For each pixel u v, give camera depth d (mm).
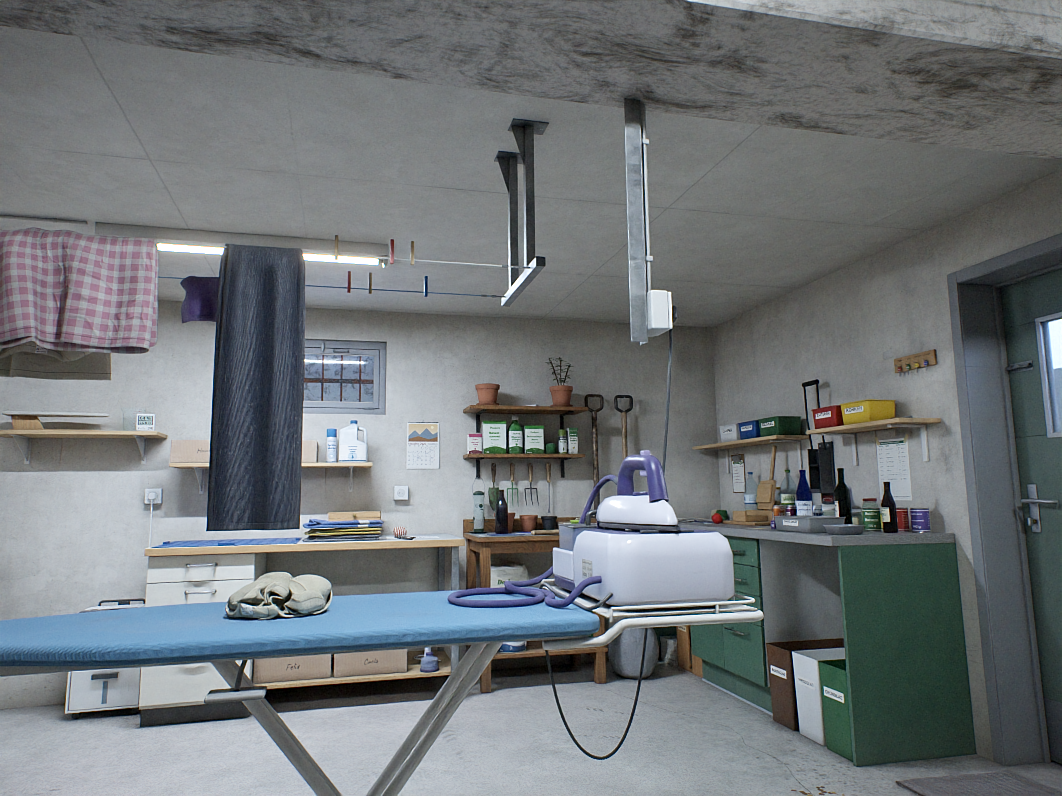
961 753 3131
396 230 3375
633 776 2918
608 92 1683
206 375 4523
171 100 2266
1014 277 3205
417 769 3021
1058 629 3030
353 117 2372
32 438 4250
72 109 2316
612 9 1398
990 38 1538
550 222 3298
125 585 4267
